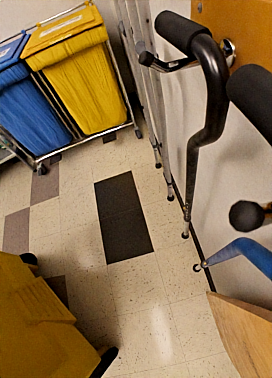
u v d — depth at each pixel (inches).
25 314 23.84
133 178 51.53
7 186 63.04
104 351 30.35
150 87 18.91
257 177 9.21
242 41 5.49
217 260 12.75
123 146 57.94
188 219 24.30
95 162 57.48
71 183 55.81
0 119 39.47
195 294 34.98
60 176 58.30
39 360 19.50
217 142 13.05
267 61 4.86
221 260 11.93
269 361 7.03
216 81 5.28
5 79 31.10
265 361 7.47
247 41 5.28
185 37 5.46
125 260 41.64
